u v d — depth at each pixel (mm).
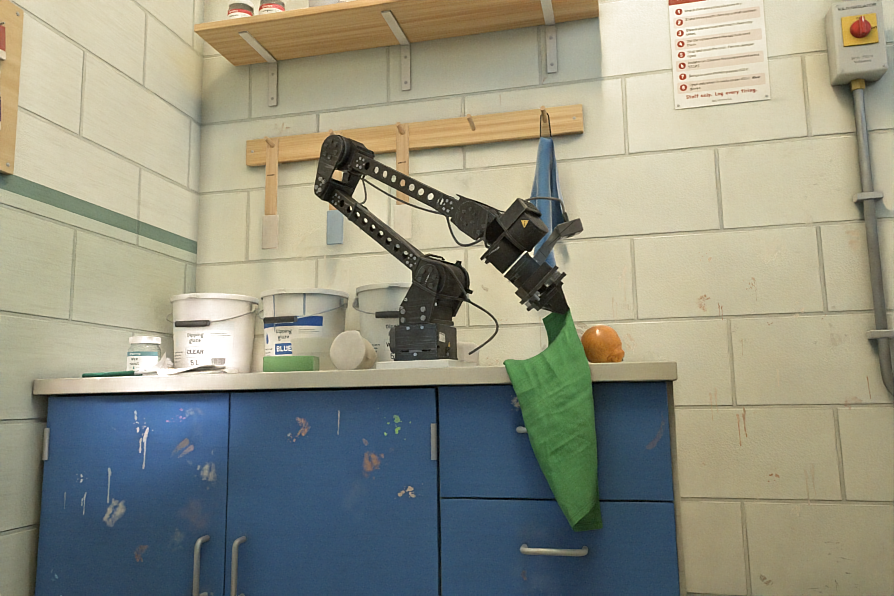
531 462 1183
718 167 1684
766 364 1602
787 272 1618
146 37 1811
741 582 1556
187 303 1704
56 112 1505
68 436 1393
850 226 1601
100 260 1608
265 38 1876
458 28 1840
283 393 1301
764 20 1703
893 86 1620
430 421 1231
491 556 1178
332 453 1264
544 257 1256
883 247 1580
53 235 1479
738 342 1622
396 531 1219
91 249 1582
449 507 1205
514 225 1232
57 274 1484
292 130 1960
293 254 1909
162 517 1323
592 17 1800
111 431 1372
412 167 1864
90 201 1587
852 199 1608
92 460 1373
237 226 1960
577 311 1715
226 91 2026
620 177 1734
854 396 1554
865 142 1593
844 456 1543
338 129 1928
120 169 1689
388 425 1247
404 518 1219
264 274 1921
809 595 1523
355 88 1933
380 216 1866
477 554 1184
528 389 1155
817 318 1591
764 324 1615
